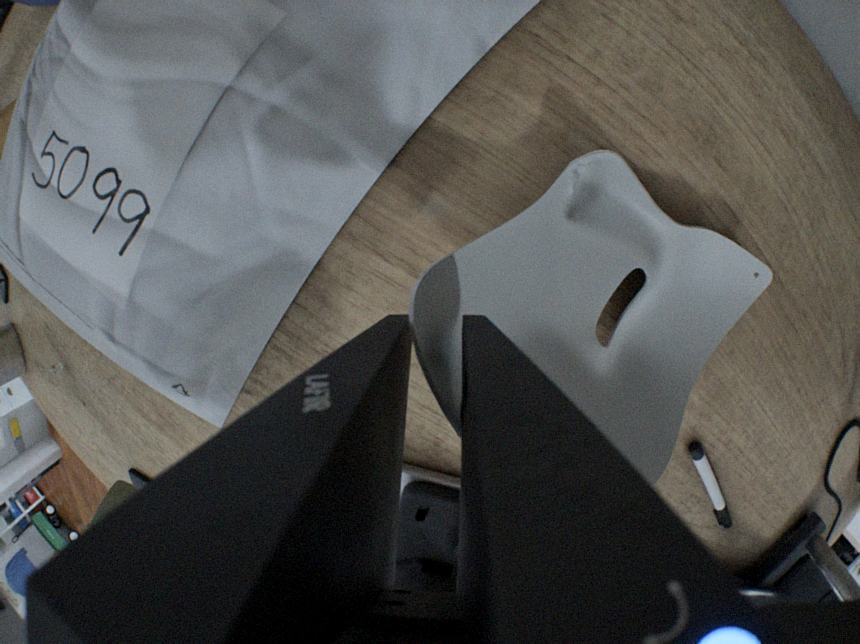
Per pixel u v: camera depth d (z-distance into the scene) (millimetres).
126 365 157
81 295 117
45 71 59
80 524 2266
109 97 79
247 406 185
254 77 93
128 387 197
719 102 109
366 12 89
